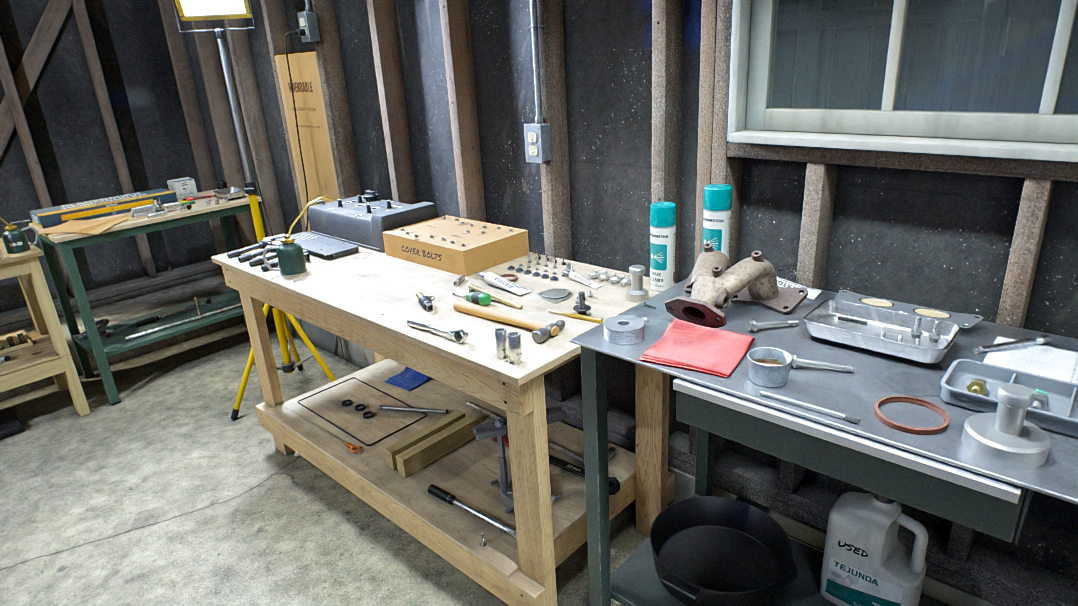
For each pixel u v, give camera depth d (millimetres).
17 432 2743
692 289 1343
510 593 1585
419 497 1868
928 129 1297
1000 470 836
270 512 2181
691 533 1694
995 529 862
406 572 1893
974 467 845
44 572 1957
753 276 1317
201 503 2244
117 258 3803
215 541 2057
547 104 1895
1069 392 976
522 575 1582
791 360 1067
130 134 3724
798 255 1514
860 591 1397
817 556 1597
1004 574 1422
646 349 1233
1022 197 1188
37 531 2140
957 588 1492
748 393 1058
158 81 3773
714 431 1135
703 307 1270
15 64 3275
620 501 1902
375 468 2013
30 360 2733
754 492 1807
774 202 1608
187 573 1929
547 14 1822
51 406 2972
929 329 1197
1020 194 1262
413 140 2515
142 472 2437
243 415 2807
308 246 2228
